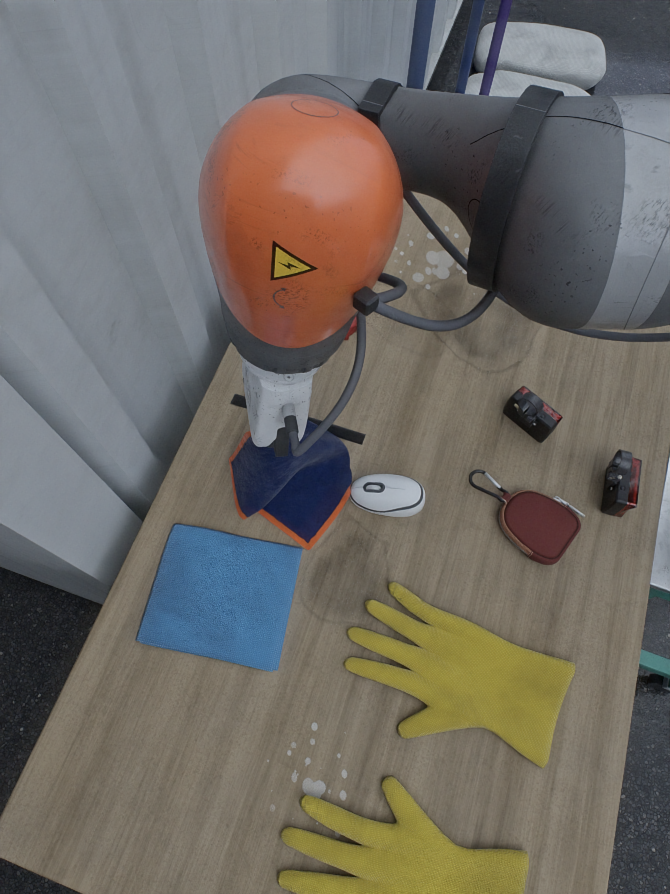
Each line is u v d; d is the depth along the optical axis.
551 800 0.659
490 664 0.707
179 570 0.744
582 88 2.309
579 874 0.633
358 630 0.717
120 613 0.734
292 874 0.622
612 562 0.761
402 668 0.702
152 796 0.659
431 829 0.634
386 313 0.391
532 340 0.888
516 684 0.701
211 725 0.687
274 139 0.317
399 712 0.693
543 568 0.758
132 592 0.744
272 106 0.333
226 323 0.463
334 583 0.749
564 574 0.755
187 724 0.687
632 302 0.355
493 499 0.793
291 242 0.337
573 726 0.688
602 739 0.682
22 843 0.642
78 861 0.636
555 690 0.696
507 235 0.366
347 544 0.769
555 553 0.742
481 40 2.324
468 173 0.390
